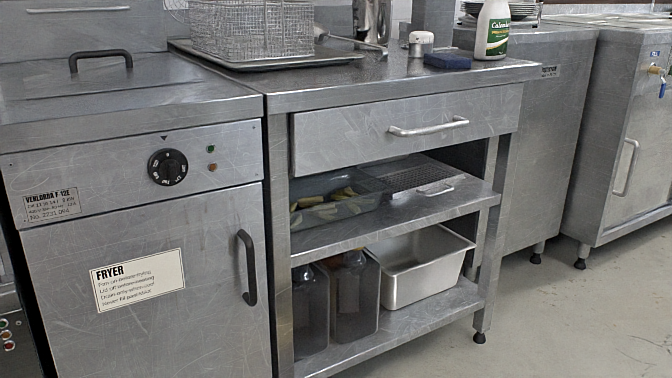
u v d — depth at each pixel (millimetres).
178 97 823
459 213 1283
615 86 1666
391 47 1450
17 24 1130
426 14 1360
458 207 1274
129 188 798
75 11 1155
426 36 1240
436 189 1377
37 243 754
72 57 1003
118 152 770
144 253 852
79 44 1212
